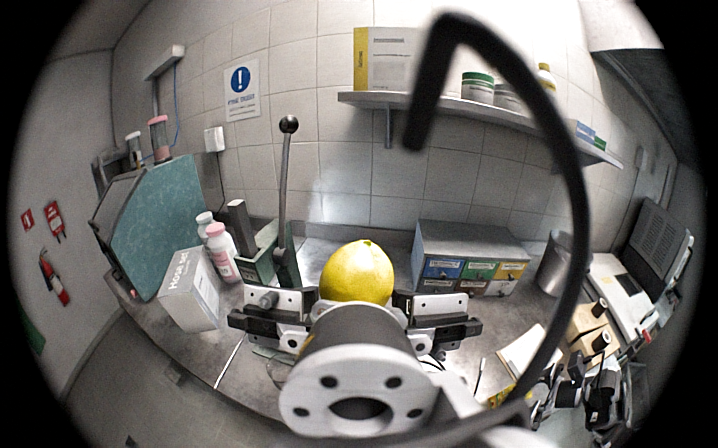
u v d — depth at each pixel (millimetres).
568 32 235
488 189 660
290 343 96
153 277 491
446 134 605
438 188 701
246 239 293
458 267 524
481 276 499
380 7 421
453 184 682
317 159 730
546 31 286
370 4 419
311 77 583
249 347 422
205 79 608
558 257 469
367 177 731
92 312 585
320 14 456
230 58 558
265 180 810
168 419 446
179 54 507
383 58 345
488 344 415
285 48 534
